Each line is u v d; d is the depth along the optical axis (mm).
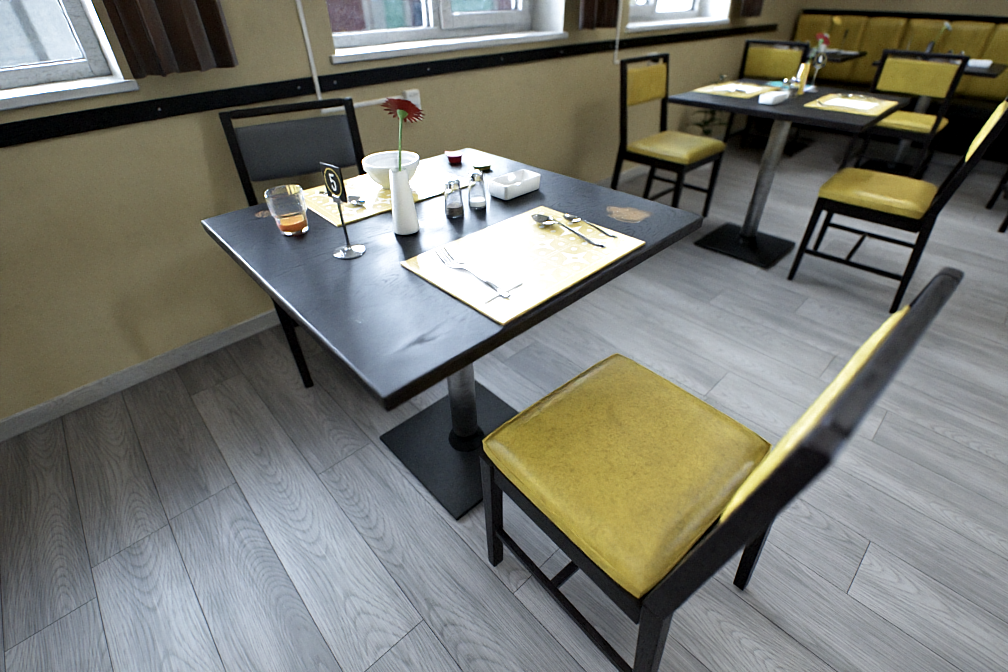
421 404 1603
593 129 2922
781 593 1072
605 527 731
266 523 1249
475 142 2336
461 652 993
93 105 1318
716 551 488
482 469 924
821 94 2121
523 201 1076
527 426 901
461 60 2066
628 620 1037
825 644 982
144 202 1508
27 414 1515
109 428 1538
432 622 1043
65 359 1540
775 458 438
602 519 741
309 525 1243
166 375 1754
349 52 1760
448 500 1277
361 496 1313
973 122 3407
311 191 1154
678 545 715
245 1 1457
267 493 1326
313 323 695
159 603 1081
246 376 1740
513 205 1057
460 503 1269
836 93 2141
